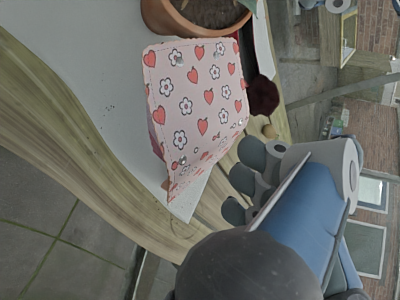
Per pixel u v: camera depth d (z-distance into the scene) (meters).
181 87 0.096
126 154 0.104
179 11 0.078
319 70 3.558
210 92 0.126
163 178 0.169
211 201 0.278
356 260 2.935
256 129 0.408
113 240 0.270
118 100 0.082
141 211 0.126
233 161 0.336
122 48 0.069
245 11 0.148
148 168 0.142
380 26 1.779
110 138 0.076
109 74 0.061
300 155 0.068
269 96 0.308
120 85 0.081
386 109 5.675
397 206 3.553
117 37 0.056
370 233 3.248
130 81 0.095
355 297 0.052
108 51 0.050
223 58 0.137
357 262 2.909
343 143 0.063
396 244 3.035
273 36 1.605
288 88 2.238
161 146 0.082
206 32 0.104
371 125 5.202
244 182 0.138
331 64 1.701
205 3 0.098
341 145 0.063
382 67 3.769
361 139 4.860
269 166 0.120
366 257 2.952
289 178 0.051
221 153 0.195
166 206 0.174
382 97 6.130
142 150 0.130
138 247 0.443
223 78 0.140
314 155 0.064
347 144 0.064
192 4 0.085
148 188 0.142
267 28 0.358
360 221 3.428
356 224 3.395
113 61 0.062
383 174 0.695
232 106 0.155
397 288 2.387
